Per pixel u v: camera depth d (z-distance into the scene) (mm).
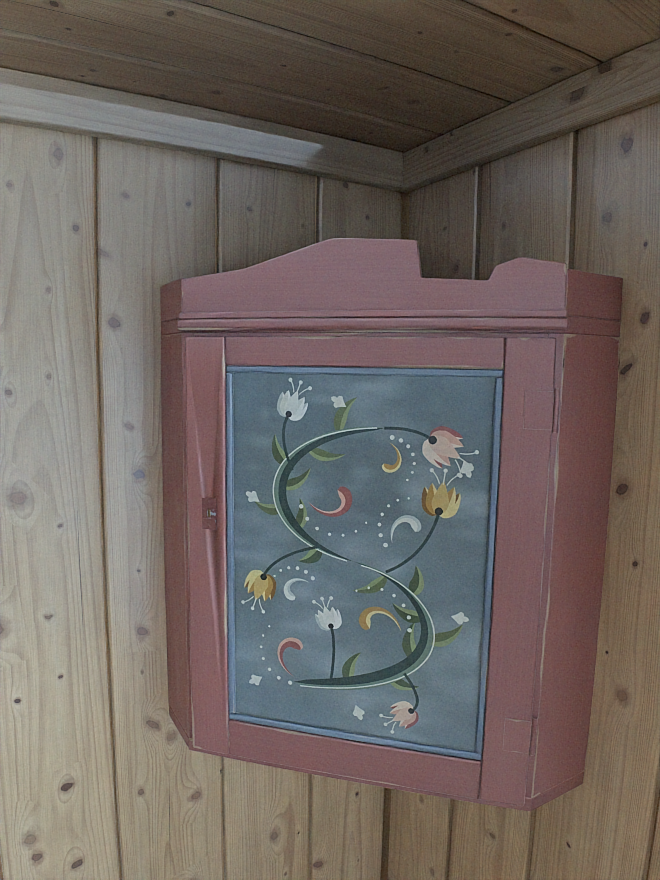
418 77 773
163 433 901
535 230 838
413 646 768
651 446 707
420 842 1128
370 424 751
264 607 816
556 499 705
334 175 987
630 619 739
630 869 743
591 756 793
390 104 857
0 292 783
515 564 715
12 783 852
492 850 960
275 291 764
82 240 829
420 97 831
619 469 745
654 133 680
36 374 816
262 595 815
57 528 851
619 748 756
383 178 1033
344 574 781
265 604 815
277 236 969
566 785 783
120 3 608
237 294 777
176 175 880
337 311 740
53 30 657
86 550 876
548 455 692
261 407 786
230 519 807
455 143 937
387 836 1244
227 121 888
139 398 889
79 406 850
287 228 976
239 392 791
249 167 933
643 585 723
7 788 850
